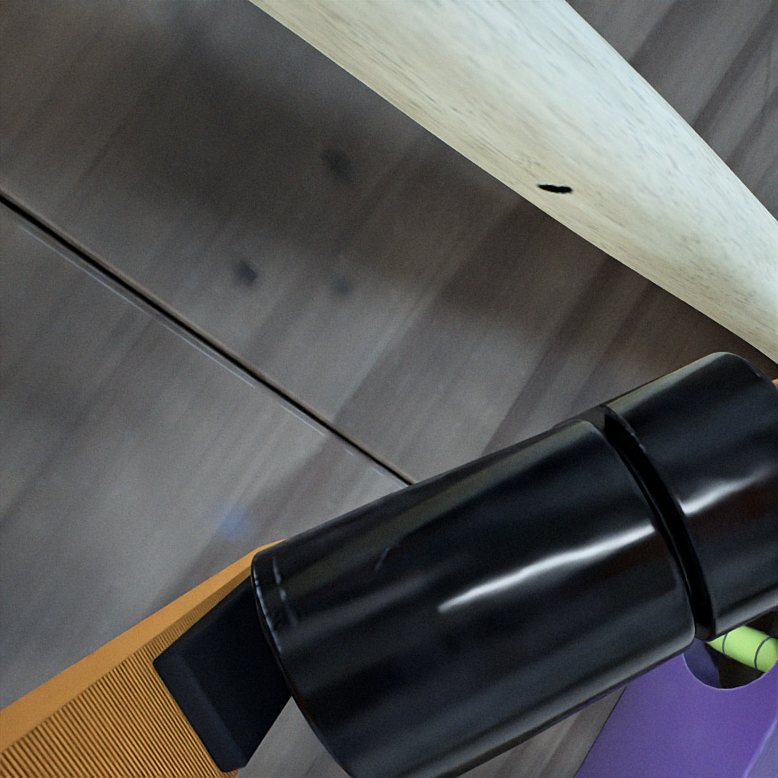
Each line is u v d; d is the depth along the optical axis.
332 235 0.132
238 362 0.130
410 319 0.146
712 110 0.180
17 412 0.111
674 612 0.064
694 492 0.061
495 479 0.062
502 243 0.154
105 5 0.104
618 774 0.214
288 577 0.058
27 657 0.121
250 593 0.065
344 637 0.056
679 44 0.168
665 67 0.167
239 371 0.129
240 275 0.125
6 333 0.107
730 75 0.180
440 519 0.060
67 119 0.105
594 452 0.062
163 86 0.110
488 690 0.059
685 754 0.205
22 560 0.117
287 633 0.056
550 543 0.059
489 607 0.058
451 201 0.144
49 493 0.117
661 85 0.168
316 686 0.055
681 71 0.171
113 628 0.128
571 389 0.178
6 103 0.100
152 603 0.131
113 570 0.126
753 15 0.179
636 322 0.185
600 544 0.060
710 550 0.062
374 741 0.057
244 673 0.060
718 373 0.066
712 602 0.065
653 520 0.061
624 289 0.179
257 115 0.119
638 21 0.159
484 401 0.163
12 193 0.104
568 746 0.217
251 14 0.115
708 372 0.066
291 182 0.125
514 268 0.158
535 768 0.210
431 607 0.057
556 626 0.060
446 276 0.148
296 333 0.133
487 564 0.058
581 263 0.169
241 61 0.116
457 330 0.154
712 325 0.203
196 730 0.054
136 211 0.113
